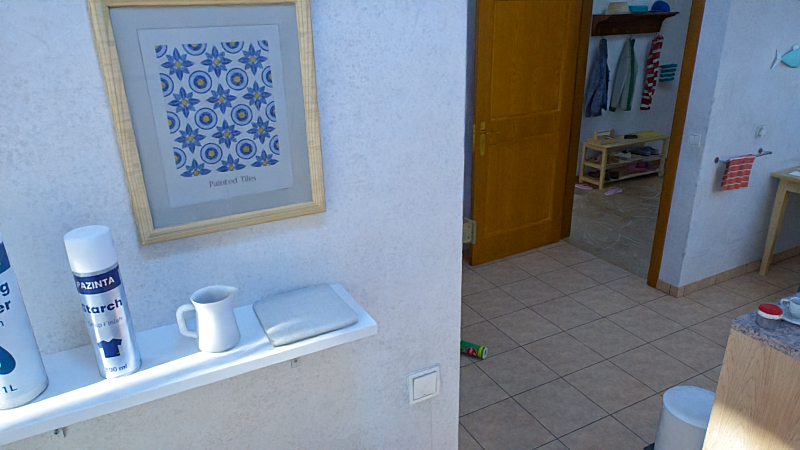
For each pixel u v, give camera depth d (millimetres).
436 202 1073
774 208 3715
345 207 986
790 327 1628
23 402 720
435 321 1172
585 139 5966
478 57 3586
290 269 975
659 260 3679
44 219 774
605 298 3645
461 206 1104
